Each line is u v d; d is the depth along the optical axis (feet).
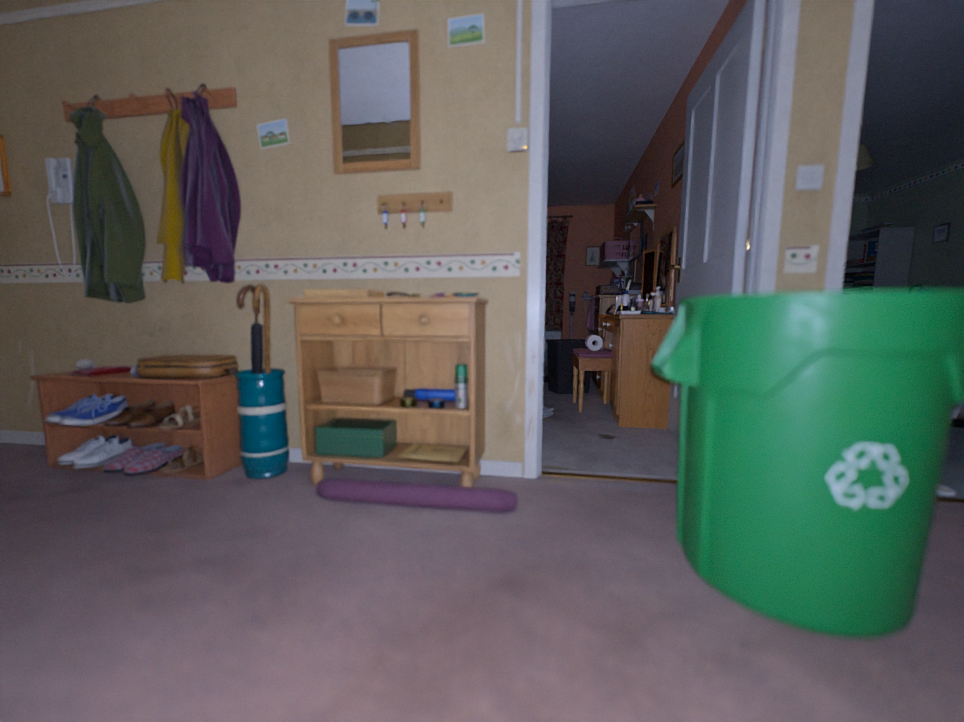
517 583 3.746
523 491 5.704
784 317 2.955
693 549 3.883
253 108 6.229
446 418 6.210
